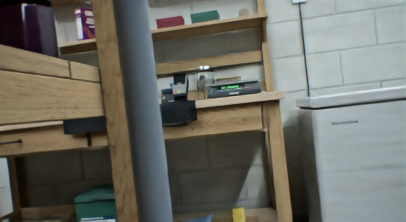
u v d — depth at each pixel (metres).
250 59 2.334
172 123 1.726
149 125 0.225
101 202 1.940
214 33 2.408
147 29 0.228
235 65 2.396
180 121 1.686
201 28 2.190
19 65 0.317
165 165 0.234
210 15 2.180
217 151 2.435
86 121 1.752
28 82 0.326
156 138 0.227
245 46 2.380
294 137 2.360
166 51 2.456
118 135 0.483
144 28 0.226
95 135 1.784
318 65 2.319
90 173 2.571
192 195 2.472
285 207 1.685
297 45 2.332
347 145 1.665
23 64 0.323
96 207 1.945
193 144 2.457
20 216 2.421
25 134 1.837
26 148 1.840
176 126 1.724
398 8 2.237
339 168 1.674
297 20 2.329
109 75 0.481
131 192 0.484
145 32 0.226
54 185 2.617
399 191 1.641
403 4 2.235
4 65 0.298
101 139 1.781
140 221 0.231
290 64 2.344
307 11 2.315
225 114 1.689
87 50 2.464
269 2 2.346
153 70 0.230
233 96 1.657
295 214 2.379
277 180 1.685
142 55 0.224
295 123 2.355
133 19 0.223
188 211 2.481
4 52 0.300
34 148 1.833
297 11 2.323
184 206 2.484
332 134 1.672
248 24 2.227
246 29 2.374
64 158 2.594
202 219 2.215
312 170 1.853
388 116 1.634
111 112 0.483
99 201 1.953
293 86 2.347
